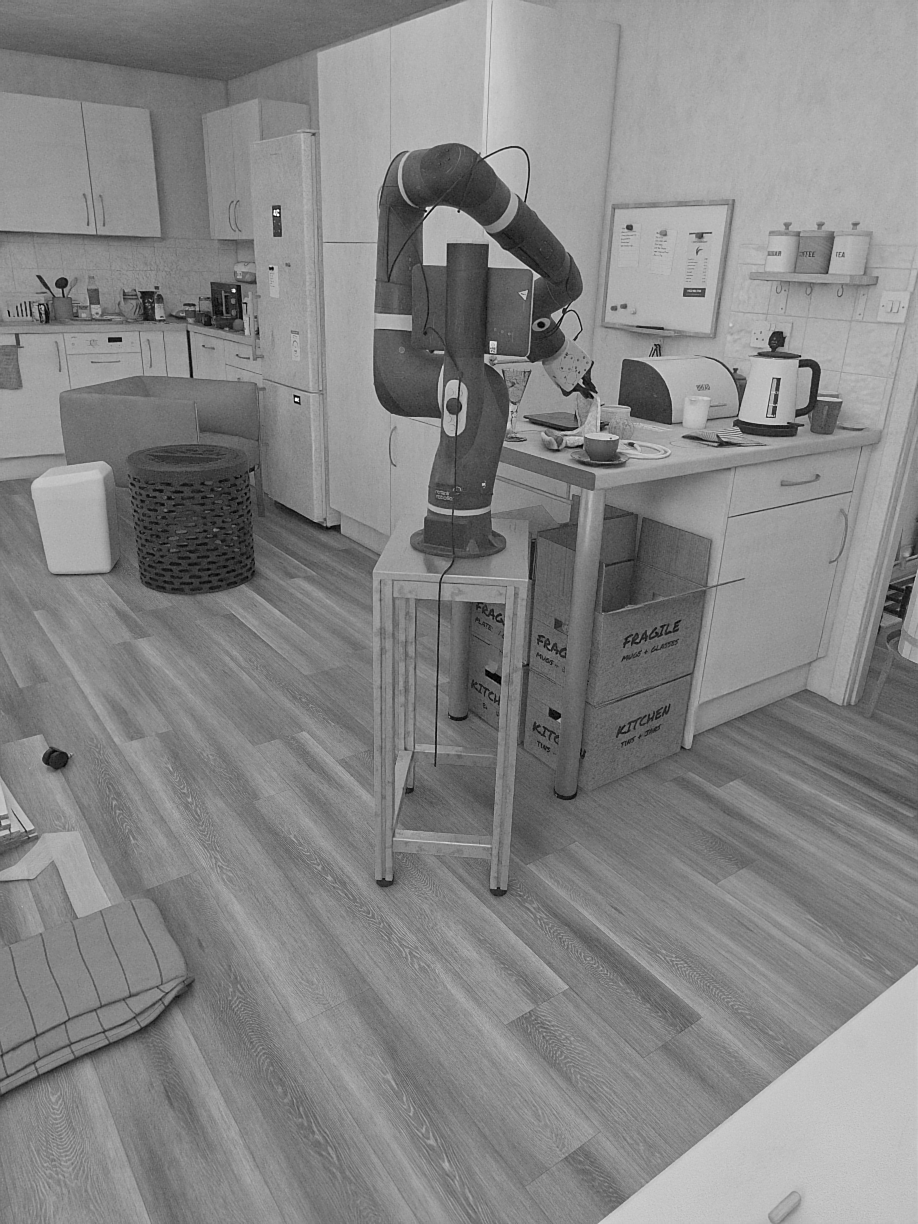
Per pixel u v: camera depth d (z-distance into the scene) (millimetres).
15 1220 1279
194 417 3869
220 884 1971
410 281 1770
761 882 2036
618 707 2315
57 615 3377
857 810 2320
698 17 2809
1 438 5130
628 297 3271
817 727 2735
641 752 2453
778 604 2606
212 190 5490
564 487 3660
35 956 1690
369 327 3732
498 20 2789
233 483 3564
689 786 2402
